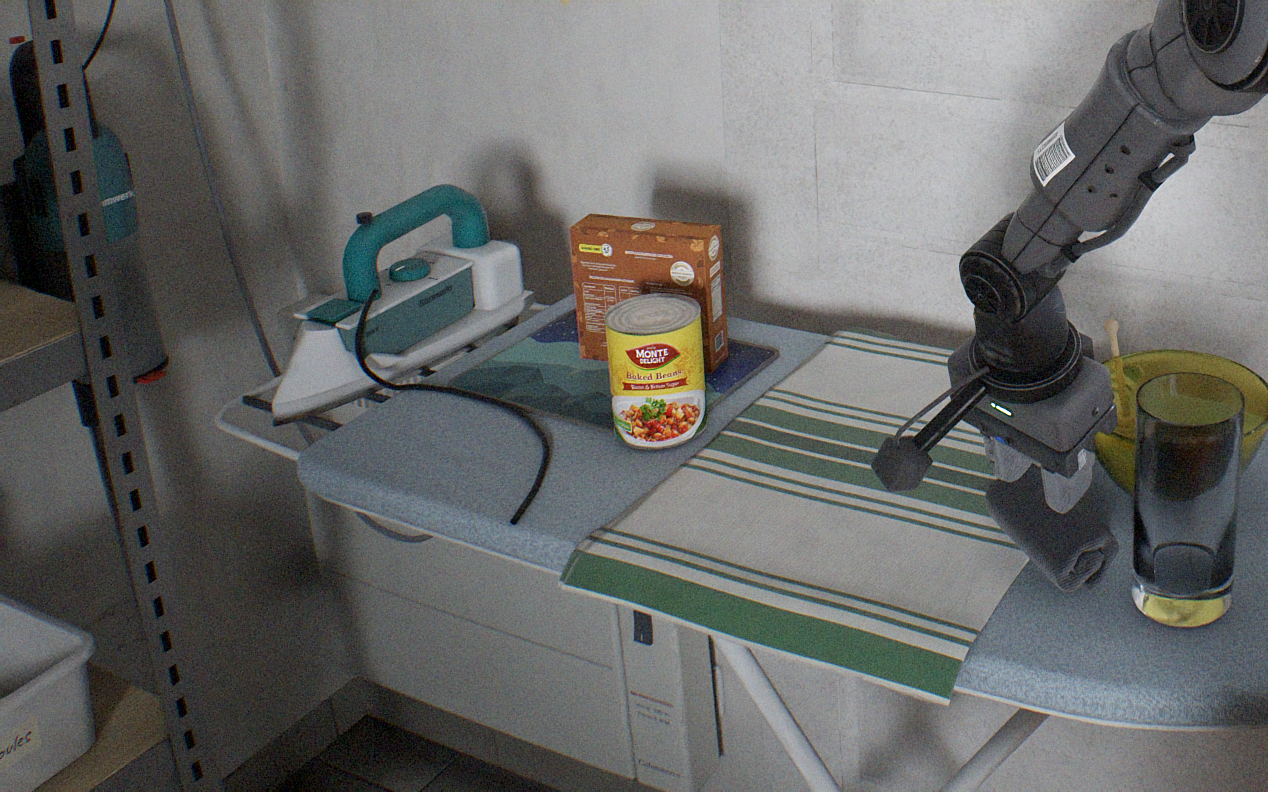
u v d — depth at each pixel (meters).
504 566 1.553
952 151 1.282
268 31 1.654
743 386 1.145
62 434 1.413
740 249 1.390
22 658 1.142
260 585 1.685
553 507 0.952
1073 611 0.852
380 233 1.163
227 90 1.608
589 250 1.154
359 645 1.689
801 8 1.308
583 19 1.472
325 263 1.699
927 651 0.806
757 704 1.073
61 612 1.413
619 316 1.044
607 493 0.974
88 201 1.051
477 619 1.591
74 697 1.086
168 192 1.535
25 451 1.371
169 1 1.451
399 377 1.158
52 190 1.252
